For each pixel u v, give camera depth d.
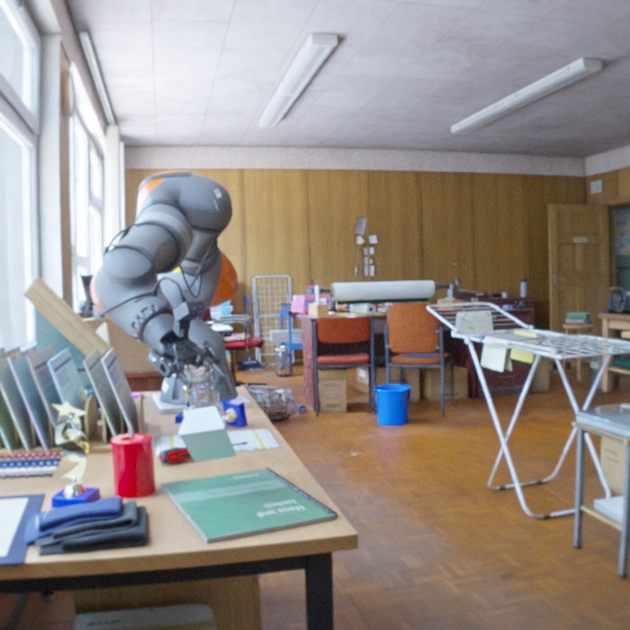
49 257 3.623
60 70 3.642
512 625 1.931
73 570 0.857
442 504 3.089
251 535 0.948
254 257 8.330
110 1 3.724
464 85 5.763
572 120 7.069
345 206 8.573
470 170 8.944
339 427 4.821
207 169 8.150
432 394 5.663
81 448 1.084
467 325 3.759
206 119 6.798
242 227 8.270
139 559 0.877
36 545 0.882
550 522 2.775
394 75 5.457
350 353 5.597
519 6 3.960
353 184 8.586
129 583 0.914
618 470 3.086
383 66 5.210
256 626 1.822
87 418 1.458
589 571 2.264
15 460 1.246
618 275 9.580
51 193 3.610
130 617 1.606
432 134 7.833
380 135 7.853
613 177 8.751
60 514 0.951
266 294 8.383
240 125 7.133
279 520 0.988
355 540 0.948
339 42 4.632
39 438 1.475
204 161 8.126
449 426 4.731
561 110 6.633
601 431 2.286
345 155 8.534
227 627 1.801
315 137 7.886
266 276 8.357
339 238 8.572
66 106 3.745
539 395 5.789
